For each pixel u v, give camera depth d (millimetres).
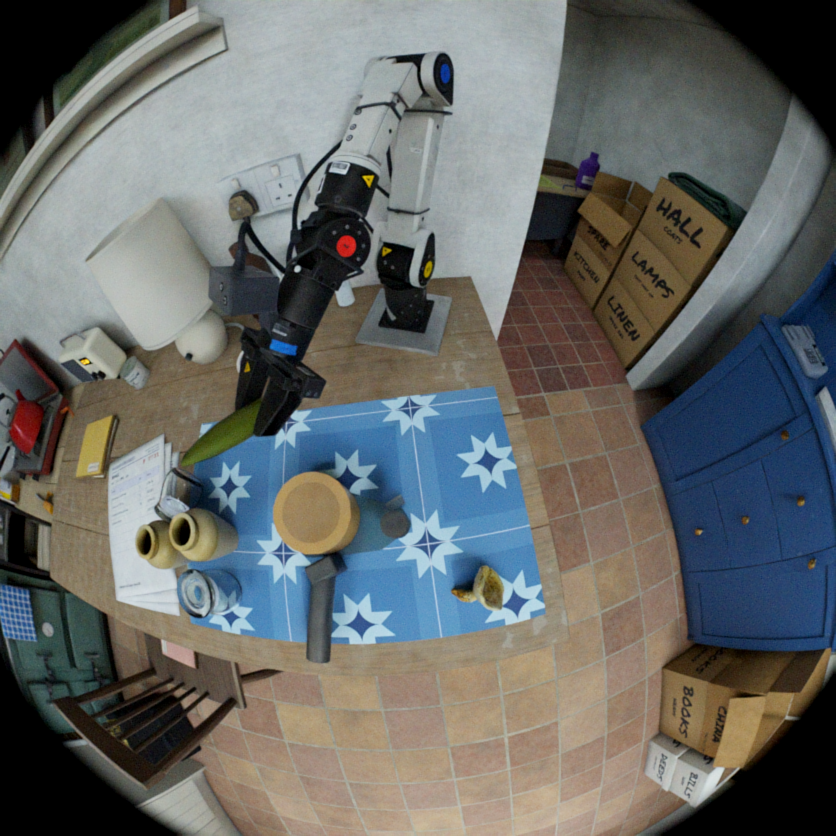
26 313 258
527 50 177
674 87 410
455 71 224
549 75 213
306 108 252
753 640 305
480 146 347
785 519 359
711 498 732
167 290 307
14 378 319
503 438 416
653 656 681
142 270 256
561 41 147
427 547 346
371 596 316
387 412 440
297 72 192
